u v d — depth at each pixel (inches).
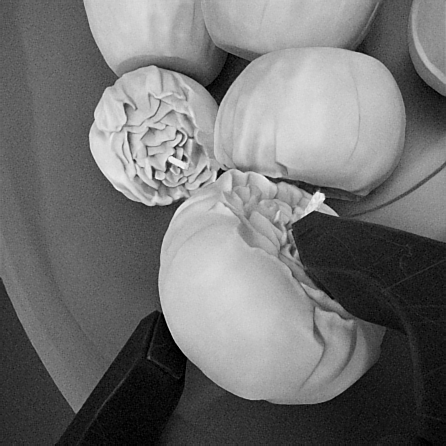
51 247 6.57
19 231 6.42
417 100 6.10
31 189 7.00
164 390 3.80
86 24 8.21
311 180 4.68
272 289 3.07
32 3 7.50
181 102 6.48
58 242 6.73
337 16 4.67
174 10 6.02
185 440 3.98
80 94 8.35
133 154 6.61
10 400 15.80
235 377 3.20
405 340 5.07
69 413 13.27
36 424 14.51
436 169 5.94
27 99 7.46
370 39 6.54
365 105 4.06
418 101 6.09
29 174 7.11
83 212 7.56
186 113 6.59
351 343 3.08
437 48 4.12
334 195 6.42
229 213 3.57
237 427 4.07
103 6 6.17
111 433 3.41
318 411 4.11
